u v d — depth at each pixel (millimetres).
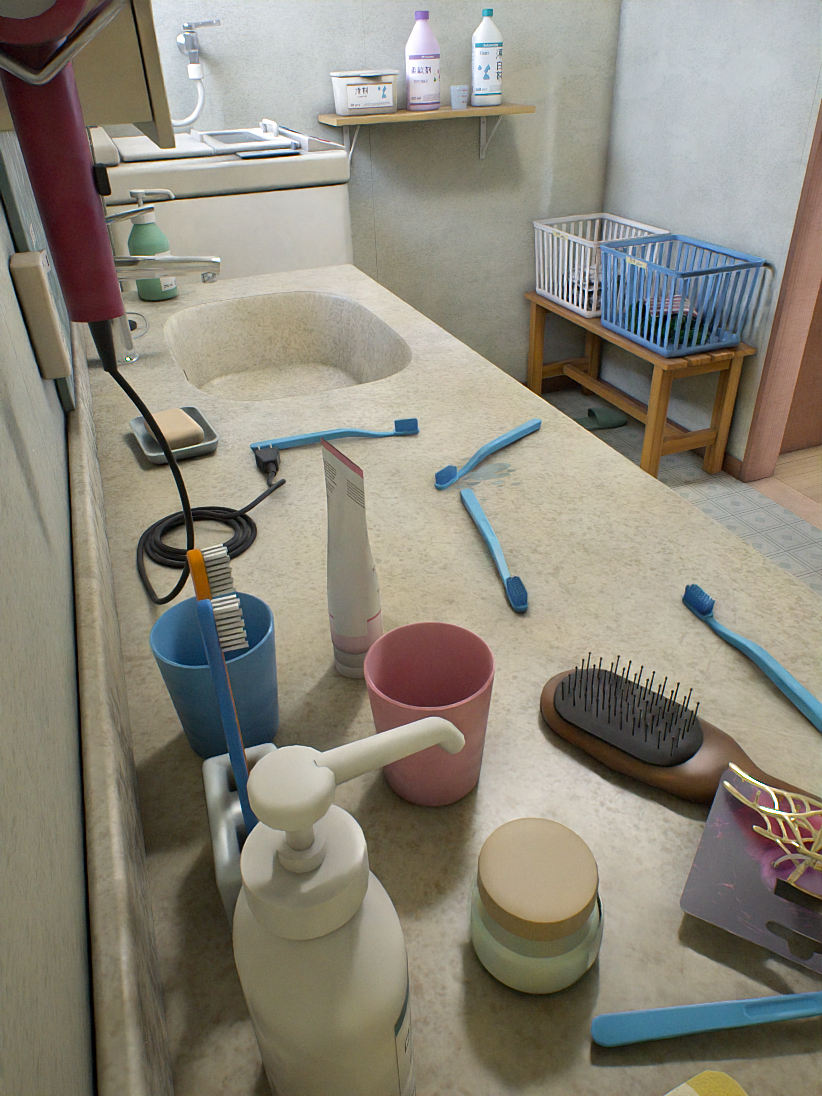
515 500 744
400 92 2275
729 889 386
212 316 1353
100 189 437
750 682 528
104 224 445
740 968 368
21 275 604
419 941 384
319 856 244
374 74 2080
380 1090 267
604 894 401
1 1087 189
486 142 2438
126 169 1602
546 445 842
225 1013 358
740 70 2024
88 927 328
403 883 410
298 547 687
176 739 501
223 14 2027
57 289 928
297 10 2082
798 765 467
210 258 1087
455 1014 354
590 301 2478
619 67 2454
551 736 493
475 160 2453
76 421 747
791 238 1988
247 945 262
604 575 637
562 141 2526
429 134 2363
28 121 403
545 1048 341
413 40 2123
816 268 2040
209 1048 346
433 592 625
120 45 635
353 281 1441
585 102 2491
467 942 382
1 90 621
